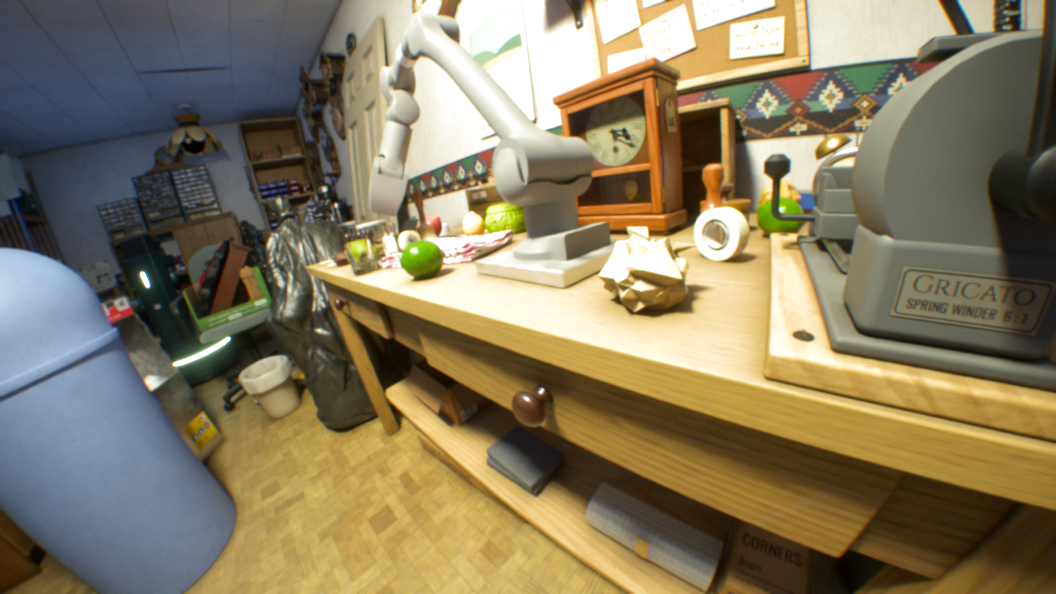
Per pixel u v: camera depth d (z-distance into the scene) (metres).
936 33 0.237
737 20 0.425
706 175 0.322
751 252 0.293
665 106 0.379
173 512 0.563
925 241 0.066
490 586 0.584
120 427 0.496
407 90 0.578
